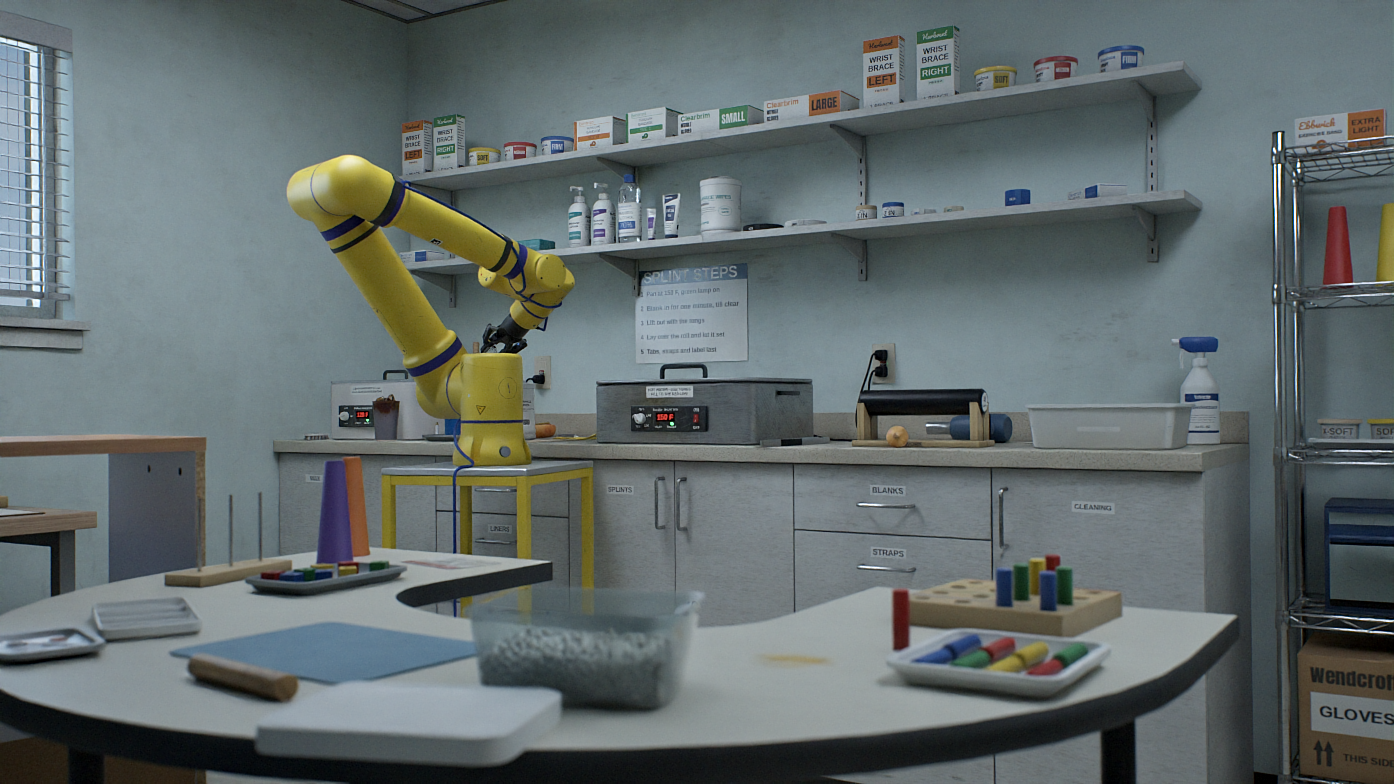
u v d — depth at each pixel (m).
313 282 4.183
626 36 4.036
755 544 3.092
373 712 0.995
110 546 2.494
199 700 1.130
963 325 3.425
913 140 3.503
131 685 1.195
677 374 3.931
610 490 3.332
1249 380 3.037
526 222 4.263
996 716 1.047
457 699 1.036
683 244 3.635
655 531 3.254
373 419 3.941
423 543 3.702
